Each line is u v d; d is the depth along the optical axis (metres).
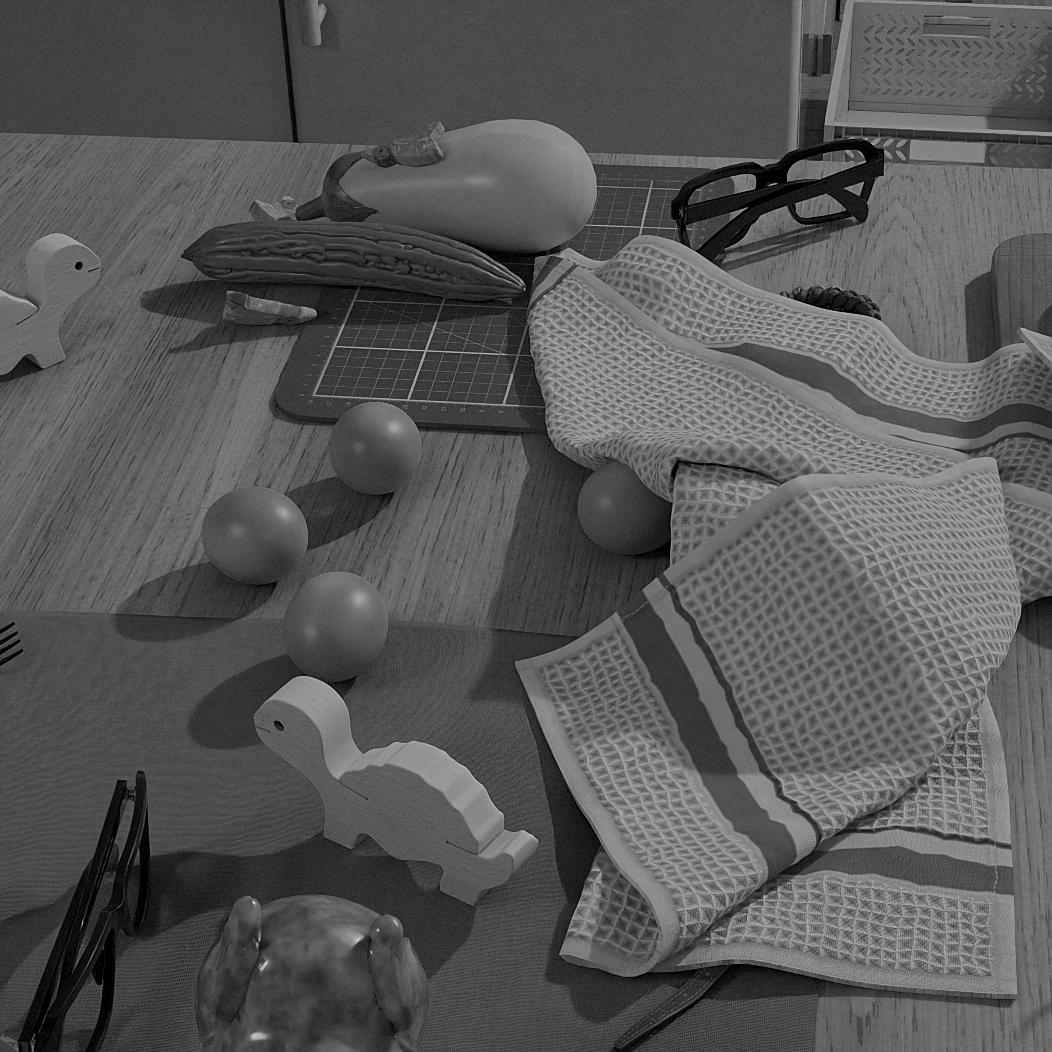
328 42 2.651
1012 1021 0.818
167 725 0.969
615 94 2.636
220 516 1.028
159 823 0.918
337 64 2.666
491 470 1.122
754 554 0.954
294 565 1.035
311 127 2.718
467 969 0.847
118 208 1.369
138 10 2.696
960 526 0.989
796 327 1.185
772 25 2.560
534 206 1.250
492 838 0.861
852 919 0.853
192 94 2.749
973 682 0.918
